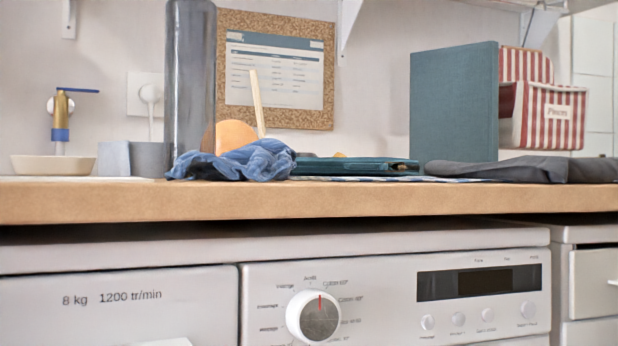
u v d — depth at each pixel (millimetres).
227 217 478
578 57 1530
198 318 504
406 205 550
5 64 983
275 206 496
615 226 724
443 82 1163
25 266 450
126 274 481
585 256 698
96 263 472
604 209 661
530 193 615
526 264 658
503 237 648
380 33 1290
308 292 534
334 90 1241
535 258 665
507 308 647
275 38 1176
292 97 1190
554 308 703
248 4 1163
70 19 1021
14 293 445
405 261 592
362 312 571
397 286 588
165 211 457
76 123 1029
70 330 461
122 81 1062
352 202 526
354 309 567
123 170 700
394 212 545
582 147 1202
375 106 1283
